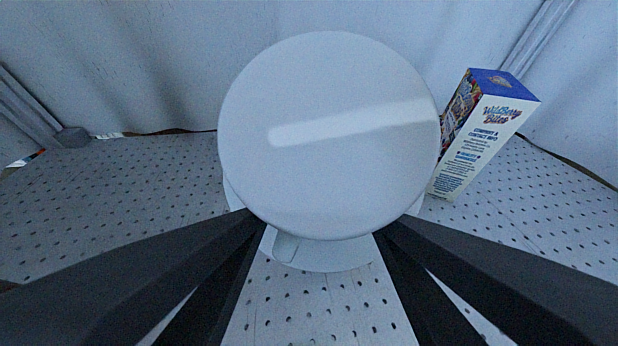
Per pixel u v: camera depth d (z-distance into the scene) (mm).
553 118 483
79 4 351
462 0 438
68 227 316
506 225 333
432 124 72
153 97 485
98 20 372
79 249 290
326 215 68
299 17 404
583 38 427
